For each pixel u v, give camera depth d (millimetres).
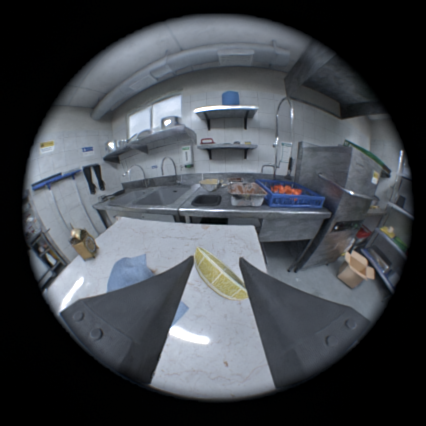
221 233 414
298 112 704
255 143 999
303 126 775
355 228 493
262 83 611
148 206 736
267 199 714
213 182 1103
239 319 142
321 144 811
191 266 82
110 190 1232
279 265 1079
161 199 1298
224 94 630
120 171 1344
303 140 859
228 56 303
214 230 433
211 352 78
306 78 261
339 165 415
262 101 738
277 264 1098
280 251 1280
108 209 820
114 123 915
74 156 488
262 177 1155
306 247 747
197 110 699
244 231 418
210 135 1018
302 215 574
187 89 735
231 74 598
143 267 219
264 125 881
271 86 610
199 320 142
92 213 903
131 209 745
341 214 483
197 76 633
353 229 505
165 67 356
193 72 598
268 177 1143
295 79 370
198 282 230
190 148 1032
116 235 376
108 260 241
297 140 879
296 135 853
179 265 69
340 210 472
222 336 110
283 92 617
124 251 298
